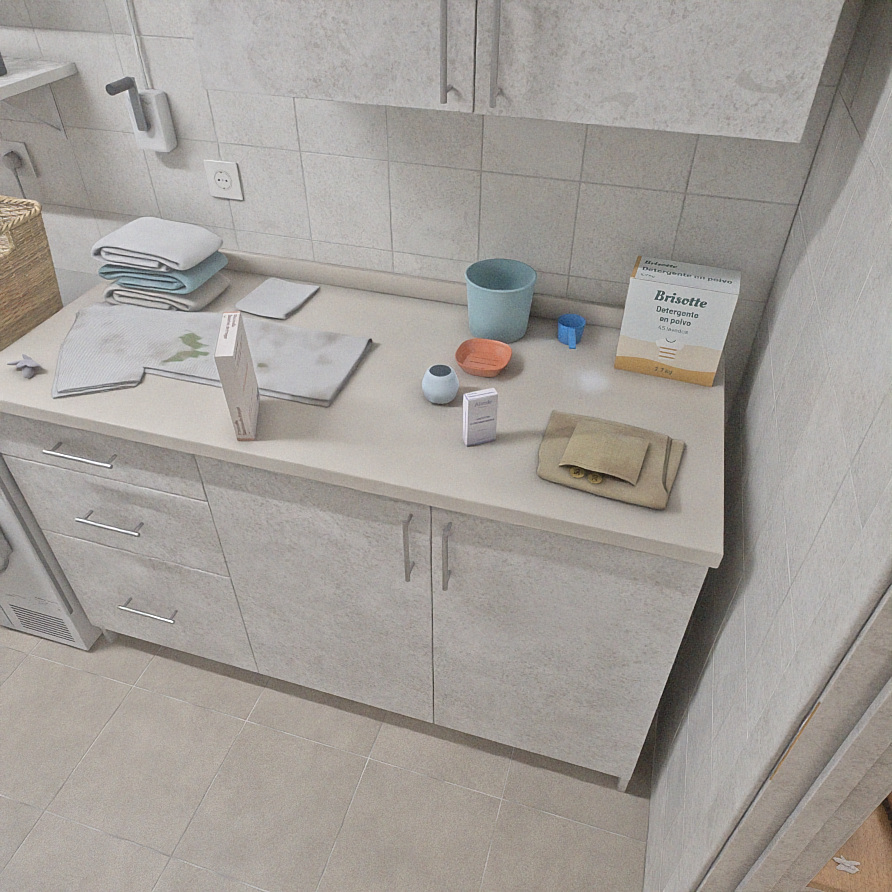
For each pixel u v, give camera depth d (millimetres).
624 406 1334
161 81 1518
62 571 1792
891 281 741
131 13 1445
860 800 780
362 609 1480
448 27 980
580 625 1305
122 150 1652
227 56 1095
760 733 838
